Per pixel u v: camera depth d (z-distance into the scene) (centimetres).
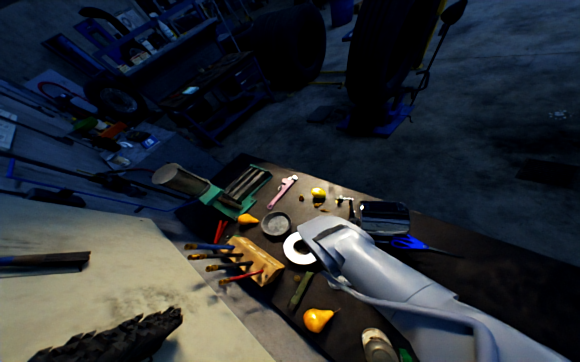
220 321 38.4
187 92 202.4
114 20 495.5
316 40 253.1
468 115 167.1
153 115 413.2
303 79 273.5
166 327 24.0
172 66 214.9
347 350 47.0
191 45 216.4
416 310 11.2
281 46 227.9
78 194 67.0
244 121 290.5
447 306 11.2
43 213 42.1
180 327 31.9
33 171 66.0
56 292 26.8
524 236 108.7
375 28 98.4
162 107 218.6
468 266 48.7
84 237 41.5
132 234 53.7
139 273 39.6
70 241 38.0
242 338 37.0
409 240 55.6
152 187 144.6
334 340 48.9
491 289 45.0
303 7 205.1
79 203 54.7
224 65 219.4
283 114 266.0
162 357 25.8
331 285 54.7
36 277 27.3
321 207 72.4
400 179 153.3
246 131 271.9
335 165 183.3
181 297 39.2
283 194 81.6
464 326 9.9
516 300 42.7
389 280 14.2
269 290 61.1
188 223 90.6
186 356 27.6
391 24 94.7
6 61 556.9
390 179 156.1
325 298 54.9
